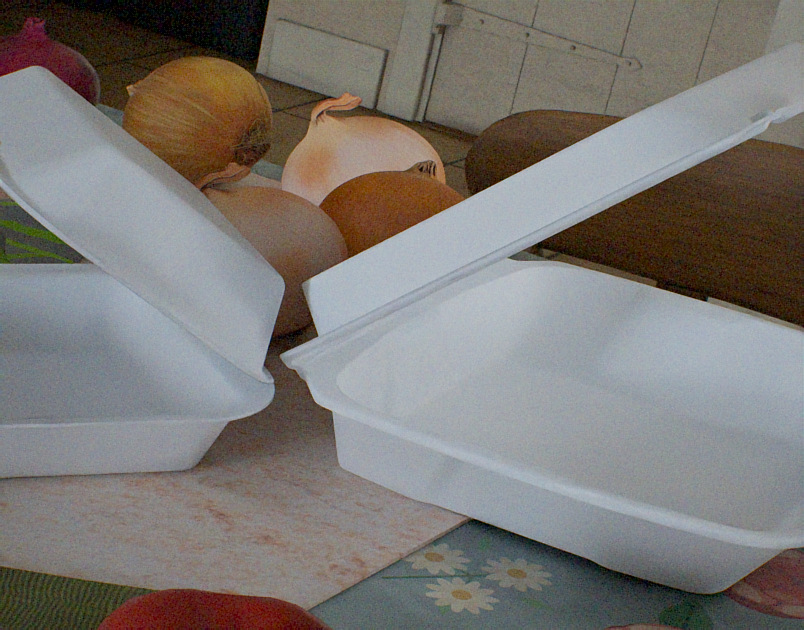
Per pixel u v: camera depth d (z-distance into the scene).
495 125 1.149
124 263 0.713
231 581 0.710
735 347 0.909
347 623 0.700
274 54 3.886
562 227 0.691
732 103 0.713
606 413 0.894
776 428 0.895
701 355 0.910
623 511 0.715
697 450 0.873
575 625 0.725
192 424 0.753
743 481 0.851
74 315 0.858
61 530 0.724
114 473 0.771
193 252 0.729
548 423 0.874
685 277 1.123
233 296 0.742
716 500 0.829
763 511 0.827
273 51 3.885
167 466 0.772
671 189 1.122
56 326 0.855
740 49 3.452
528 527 0.768
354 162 0.999
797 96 0.736
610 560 0.756
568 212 0.695
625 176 0.686
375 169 0.999
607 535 0.742
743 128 0.682
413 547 0.755
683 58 3.506
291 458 0.807
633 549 0.744
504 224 0.709
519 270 0.921
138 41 4.002
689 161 0.673
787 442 0.892
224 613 0.572
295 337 0.923
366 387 0.815
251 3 3.938
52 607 0.668
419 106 3.786
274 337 0.919
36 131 0.727
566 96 3.635
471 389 0.894
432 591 0.731
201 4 3.998
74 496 0.749
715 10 3.452
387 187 0.935
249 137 1.053
